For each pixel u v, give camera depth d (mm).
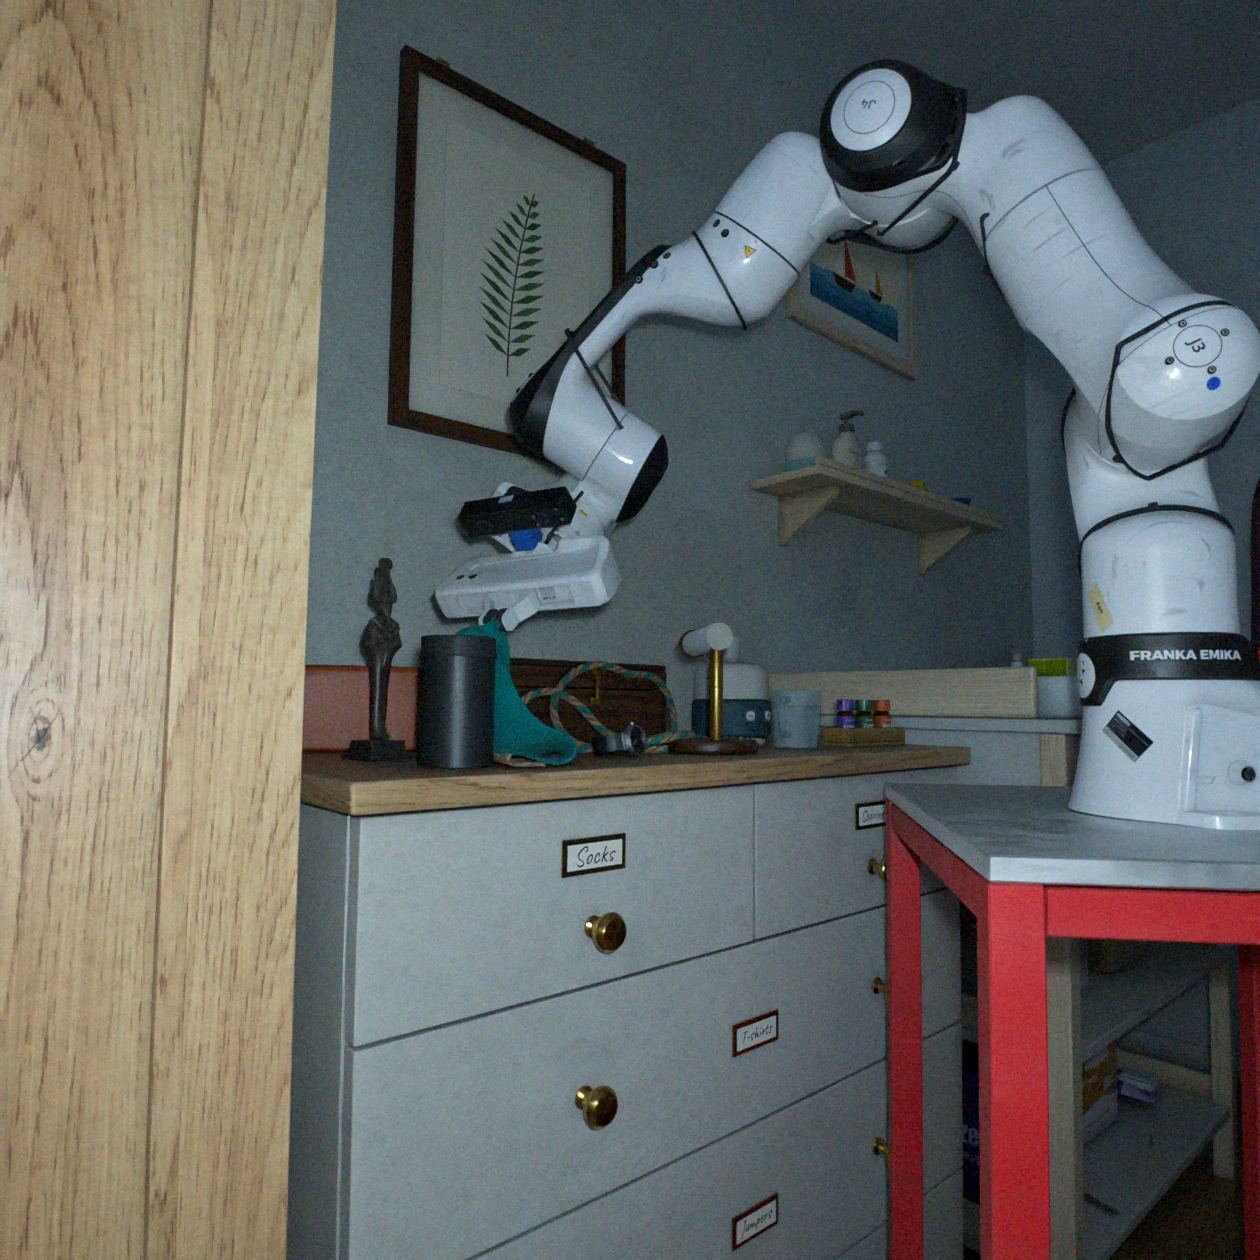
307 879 676
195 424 444
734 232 815
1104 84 2090
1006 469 2427
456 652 731
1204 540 629
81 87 423
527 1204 683
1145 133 2268
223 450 453
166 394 443
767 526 1694
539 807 713
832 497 1631
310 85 496
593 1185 727
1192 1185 1577
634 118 1511
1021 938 470
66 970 400
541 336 1332
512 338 1295
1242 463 2107
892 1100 860
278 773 463
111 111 432
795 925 927
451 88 1247
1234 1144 1595
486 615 825
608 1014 749
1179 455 646
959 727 1271
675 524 1523
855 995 994
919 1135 852
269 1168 447
